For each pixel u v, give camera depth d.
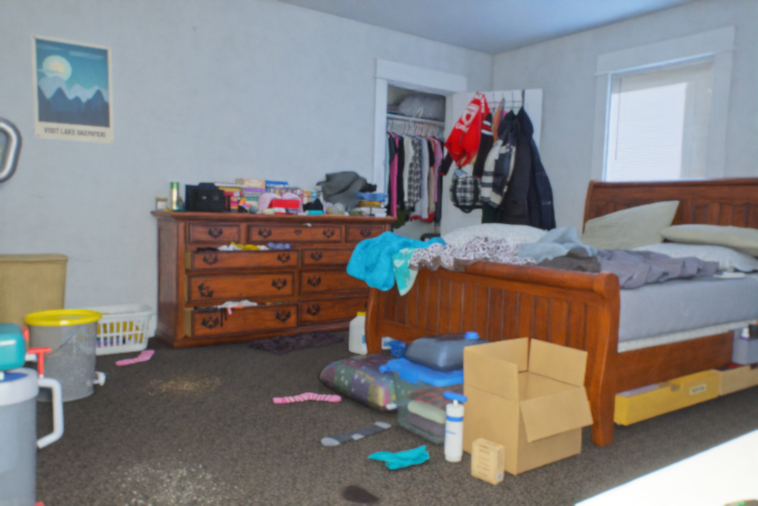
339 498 1.943
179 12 4.180
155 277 4.223
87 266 3.965
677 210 4.351
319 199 4.698
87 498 1.901
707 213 4.182
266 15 4.551
